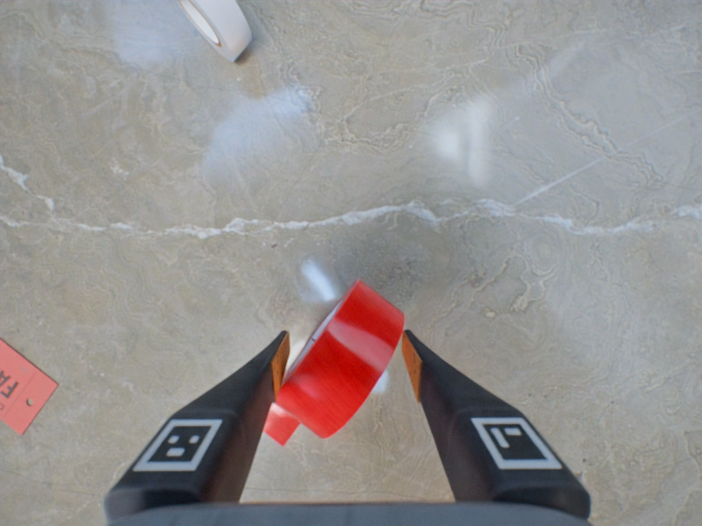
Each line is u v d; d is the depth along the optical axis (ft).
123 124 0.675
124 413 0.680
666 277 0.635
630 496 0.641
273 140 0.663
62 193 0.682
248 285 0.668
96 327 0.681
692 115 0.630
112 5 0.674
